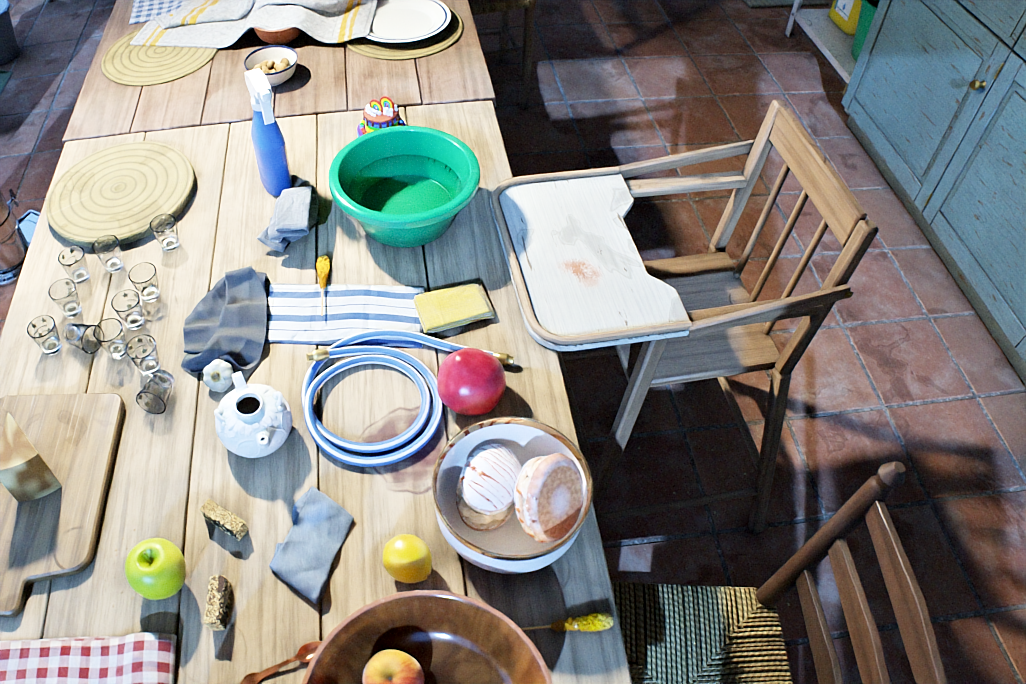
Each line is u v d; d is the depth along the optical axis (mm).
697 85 2966
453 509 1063
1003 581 1654
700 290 1554
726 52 3114
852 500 1001
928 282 2257
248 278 1345
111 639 972
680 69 3042
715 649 1212
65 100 3161
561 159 2708
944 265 2298
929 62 2195
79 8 3703
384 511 1082
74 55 3404
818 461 1900
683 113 2851
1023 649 1554
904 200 2475
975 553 1704
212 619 963
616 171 1478
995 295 2017
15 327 1342
